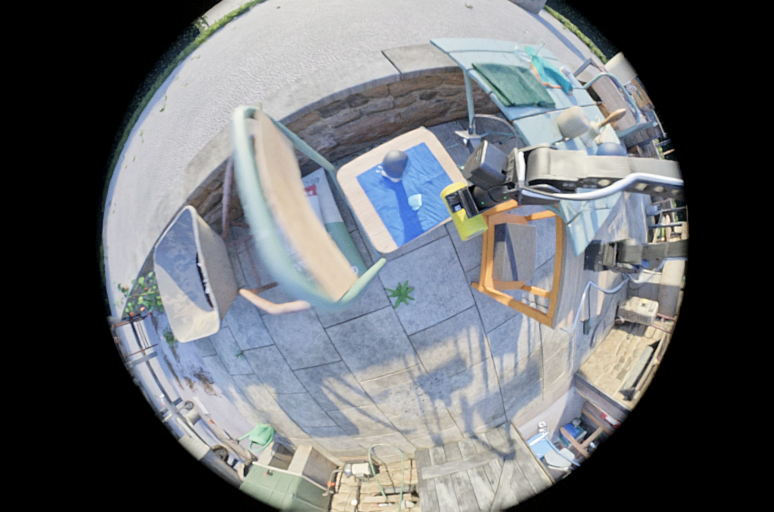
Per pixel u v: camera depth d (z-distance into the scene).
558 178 0.141
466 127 0.997
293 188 0.251
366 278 0.289
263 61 1.046
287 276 0.129
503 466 0.435
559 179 0.140
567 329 0.942
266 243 0.126
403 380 0.931
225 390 0.896
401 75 0.513
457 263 0.962
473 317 0.950
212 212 0.726
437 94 0.709
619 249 0.210
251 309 0.943
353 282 0.253
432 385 0.926
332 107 0.579
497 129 1.000
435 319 0.950
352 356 0.937
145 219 0.968
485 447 0.701
